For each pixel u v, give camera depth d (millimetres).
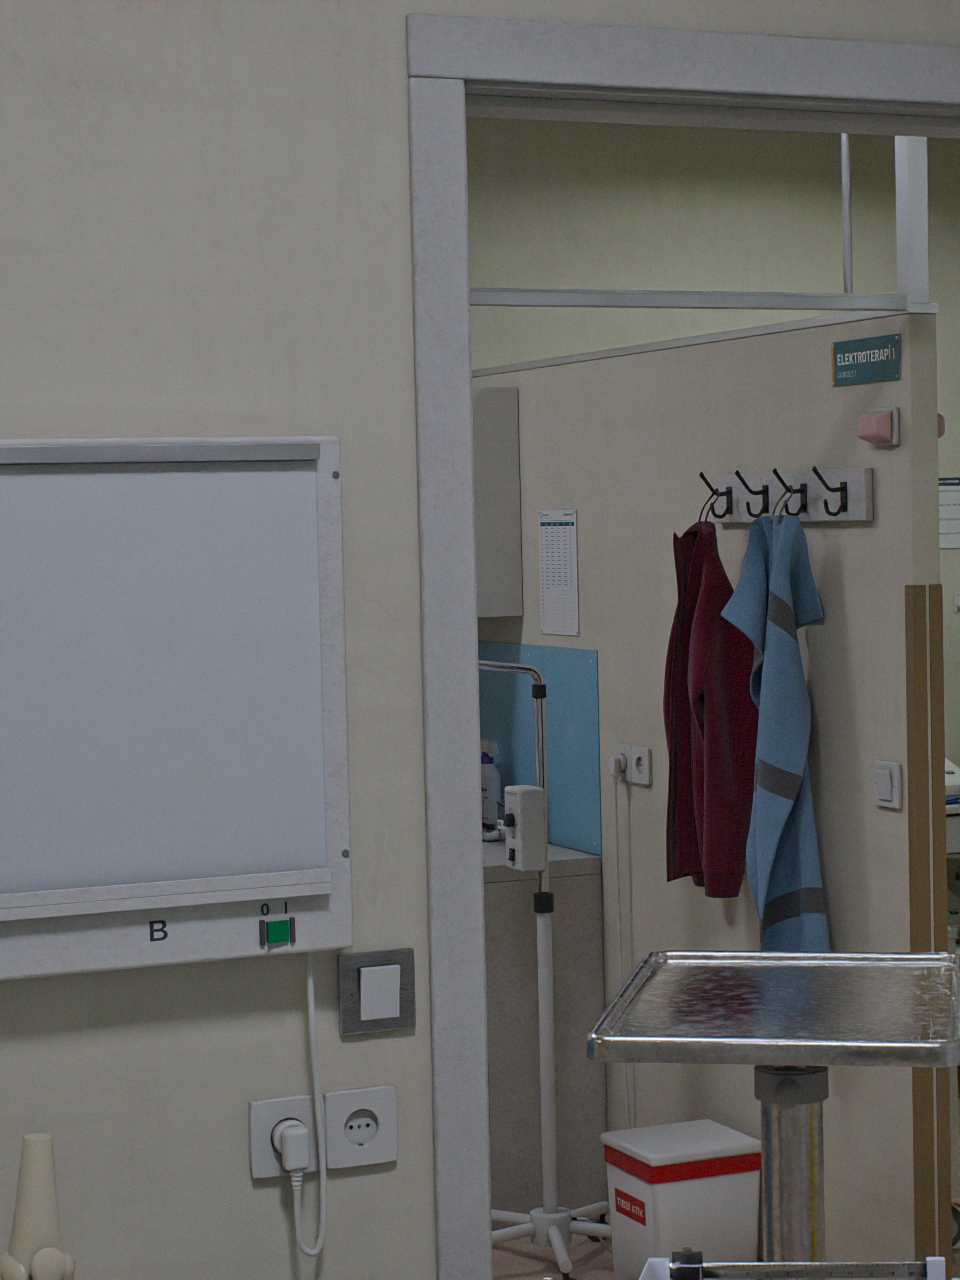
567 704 6195
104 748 2582
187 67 2656
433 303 2760
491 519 6368
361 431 2746
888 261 7636
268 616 2646
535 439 6307
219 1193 2711
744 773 5337
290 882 2650
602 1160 6090
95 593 2573
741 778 5335
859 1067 5056
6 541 2535
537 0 2810
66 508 2558
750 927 5430
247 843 2645
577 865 6038
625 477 5874
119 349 2638
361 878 2763
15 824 2549
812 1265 2035
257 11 2684
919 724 4828
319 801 2675
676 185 7348
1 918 2532
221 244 2677
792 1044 3445
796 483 5148
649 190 7314
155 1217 2684
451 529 2777
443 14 2767
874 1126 5014
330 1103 2747
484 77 2775
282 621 2652
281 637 2652
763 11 2921
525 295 4408
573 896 6037
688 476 5599
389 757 2771
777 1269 2037
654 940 5835
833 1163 5160
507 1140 5990
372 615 2758
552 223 7198
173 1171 2690
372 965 2762
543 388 6253
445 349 2767
